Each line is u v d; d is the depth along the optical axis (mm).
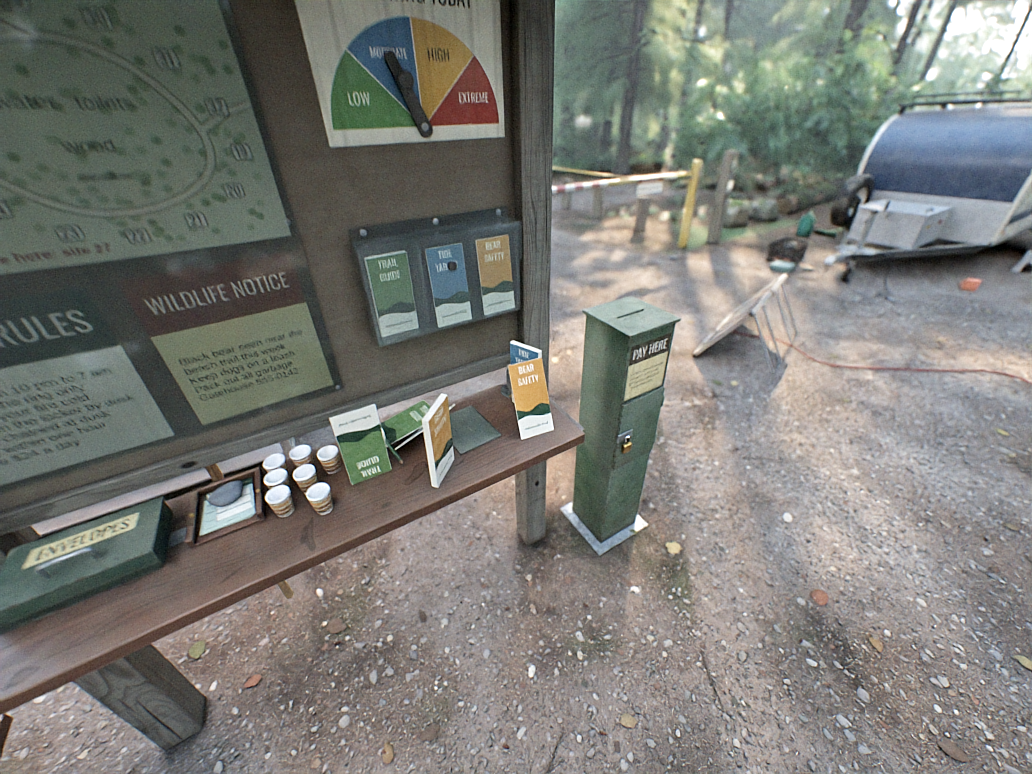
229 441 1003
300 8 733
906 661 1460
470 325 1227
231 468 2024
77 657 701
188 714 1290
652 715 1342
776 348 3139
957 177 4387
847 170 9323
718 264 5165
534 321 1298
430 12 832
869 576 1717
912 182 4688
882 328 3610
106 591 795
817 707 1355
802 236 6197
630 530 1922
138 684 1145
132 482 924
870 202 5054
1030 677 1421
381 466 1025
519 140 1018
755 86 9070
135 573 808
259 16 712
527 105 982
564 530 1947
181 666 1502
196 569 826
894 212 4363
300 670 1477
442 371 1248
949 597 1646
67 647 714
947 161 4418
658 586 1703
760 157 9451
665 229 6720
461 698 1391
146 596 783
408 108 885
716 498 2079
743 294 4331
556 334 3637
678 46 10303
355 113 844
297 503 961
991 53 44265
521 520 1840
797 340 3457
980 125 4272
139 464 931
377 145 891
